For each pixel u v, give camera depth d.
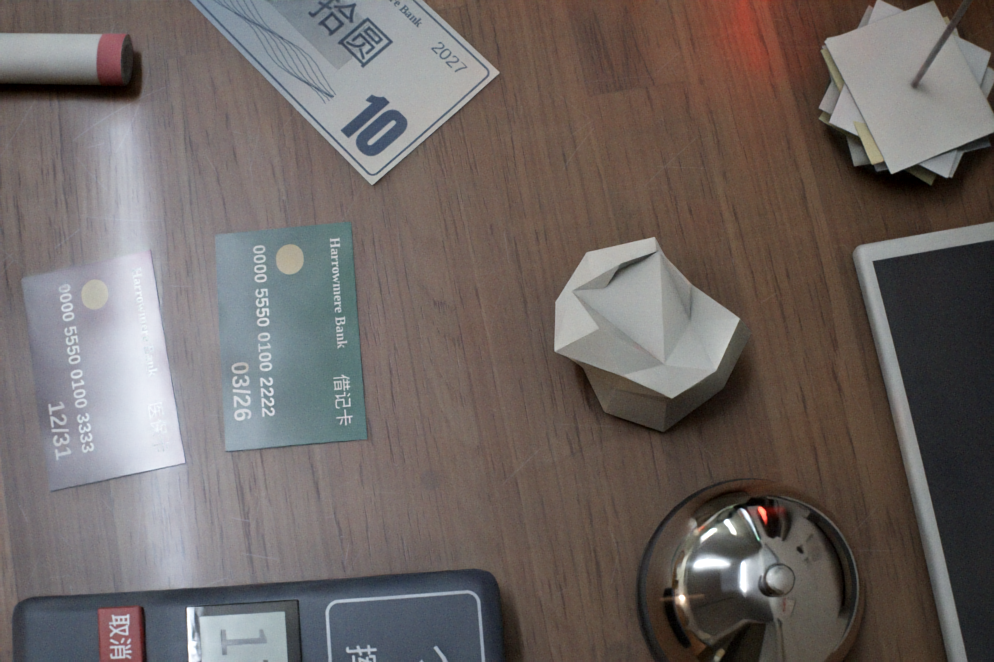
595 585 0.538
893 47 0.570
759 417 0.555
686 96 0.588
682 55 0.593
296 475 0.546
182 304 0.562
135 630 0.491
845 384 0.559
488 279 0.567
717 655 0.493
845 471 0.550
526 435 0.552
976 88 0.567
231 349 0.557
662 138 0.583
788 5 0.600
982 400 0.546
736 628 0.489
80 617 0.495
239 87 0.585
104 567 0.535
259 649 0.493
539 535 0.542
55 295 0.561
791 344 0.563
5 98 0.583
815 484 0.549
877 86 0.566
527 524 0.543
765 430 0.554
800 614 0.488
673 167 0.580
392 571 0.537
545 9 0.597
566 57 0.592
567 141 0.582
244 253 0.567
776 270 0.570
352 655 0.494
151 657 0.492
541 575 0.538
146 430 0.548
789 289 0.569
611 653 0.531
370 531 0.541
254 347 0.557
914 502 0.540
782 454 0.552
